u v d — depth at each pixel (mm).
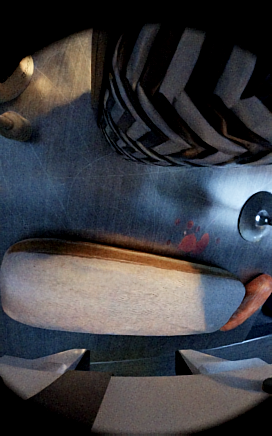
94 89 73
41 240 165
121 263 171
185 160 56
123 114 55
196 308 197
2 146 143
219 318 220
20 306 152
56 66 133
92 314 164
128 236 204
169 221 211
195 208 214
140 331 193
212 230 231
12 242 173
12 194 159
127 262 176
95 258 165
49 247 158
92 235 192
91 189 177
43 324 163
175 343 290
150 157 76
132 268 171
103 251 175
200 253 239
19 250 153
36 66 128
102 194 181
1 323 198
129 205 192
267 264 285
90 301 159
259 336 395
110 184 180
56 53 129
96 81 61
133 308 173
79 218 183
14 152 148
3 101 121
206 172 202
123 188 184
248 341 380
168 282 179
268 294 273
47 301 149
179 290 183
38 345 222
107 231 195
